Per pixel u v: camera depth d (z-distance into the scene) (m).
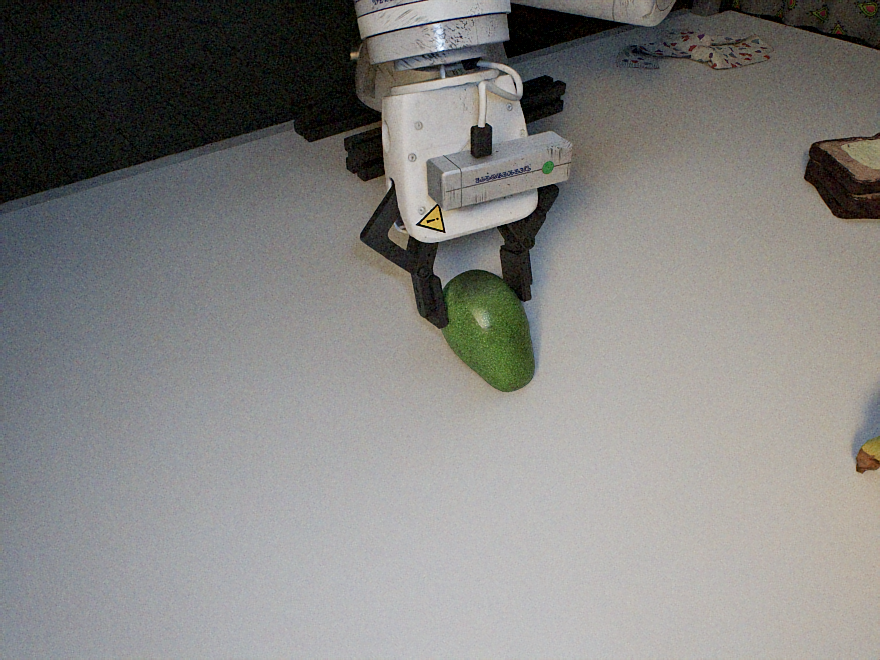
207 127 2.966
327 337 0.549
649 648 0.359
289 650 0.357
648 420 0.483
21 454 0.456
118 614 0.371
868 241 0.664
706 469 0.450
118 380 0.510
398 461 0.453
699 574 0.392
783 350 0.541
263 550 0.402
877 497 0.434
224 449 0.460
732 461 0.455
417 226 0.433
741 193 0.735
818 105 0.923
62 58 3.622
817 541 0.409
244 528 0.413
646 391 0.505
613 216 0.697
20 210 0.698
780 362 0.530
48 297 0.587
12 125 2.969
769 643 0.362
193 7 4.365
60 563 0.395
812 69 1.030
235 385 0.507
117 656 0.354
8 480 0.439
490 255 0.641
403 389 0.505
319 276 0.613
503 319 0.470
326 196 0.724
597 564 0.396
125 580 0.387
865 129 0.864
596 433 0.473
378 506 0.426
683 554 0.402
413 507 0.426
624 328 0.560
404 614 0.373
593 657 0.355
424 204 0.430
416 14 0.379
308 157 0.794
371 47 0.412
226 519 0.418
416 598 0.380
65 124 2.981
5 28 4.008
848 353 0.539
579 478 0.444
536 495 0.433
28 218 0.686
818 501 0.431
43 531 0.411
